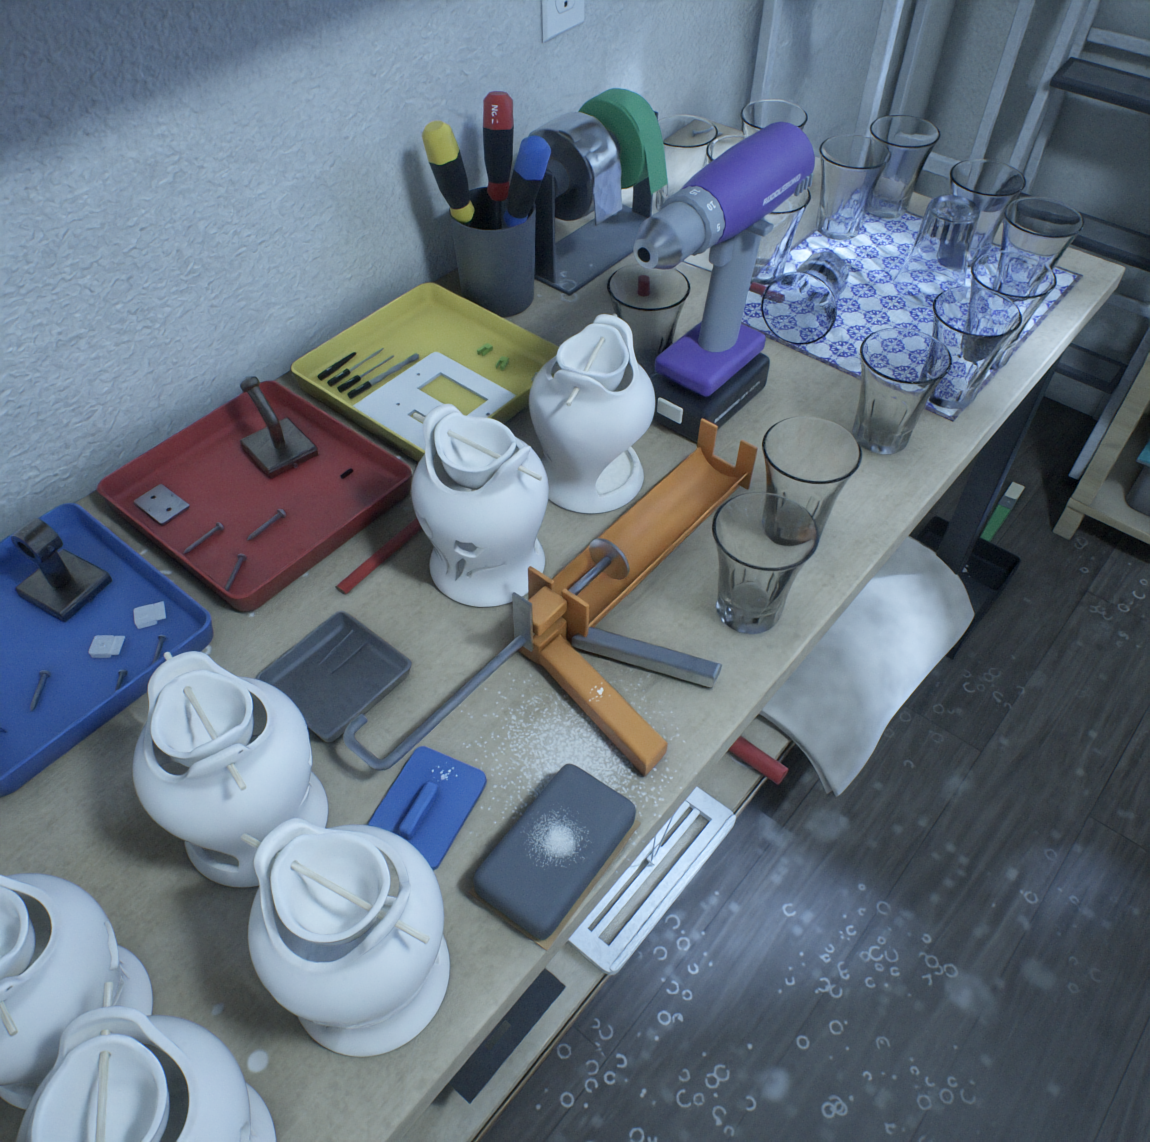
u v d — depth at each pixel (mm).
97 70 740
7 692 773
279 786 607
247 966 638
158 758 650
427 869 568
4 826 703
